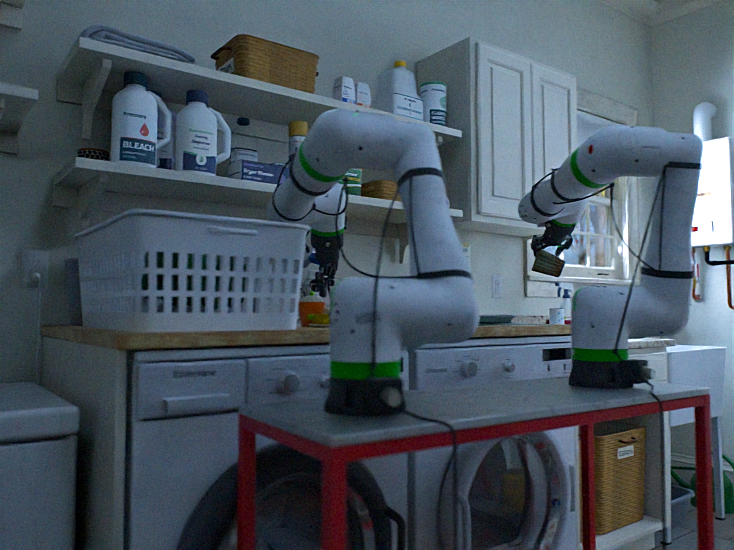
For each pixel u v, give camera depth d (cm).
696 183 152.0
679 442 374.2
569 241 213.8
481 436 108.9
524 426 115.0
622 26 377.9
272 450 129.8
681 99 381.1
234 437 128.0
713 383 300.0
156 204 199.0
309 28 240.1
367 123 130.8
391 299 113.7
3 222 174.6
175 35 207.6
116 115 172.5
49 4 184.5
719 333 358.1
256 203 212.3
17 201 177.0
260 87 191.9
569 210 192.2
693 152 150.2
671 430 378.4
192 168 182.4
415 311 115.0
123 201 192.8
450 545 158.0
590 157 151.6
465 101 248.1
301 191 148.7
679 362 279.6
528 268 308.8
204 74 181.0
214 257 133.4
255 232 135.1
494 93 251.6
